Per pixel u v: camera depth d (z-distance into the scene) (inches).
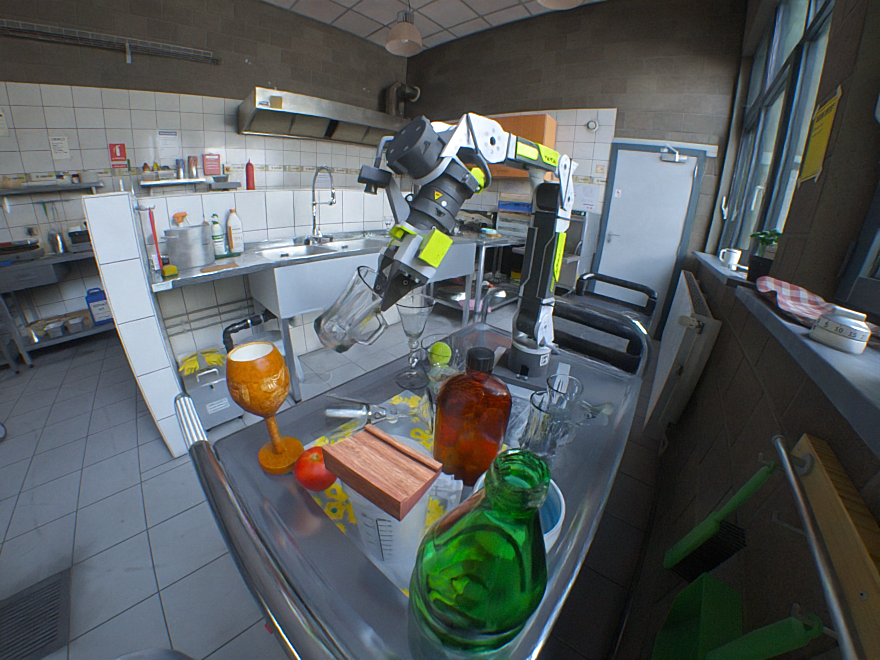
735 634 8.31
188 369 54.68
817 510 8.94
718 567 16.41
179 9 74.29
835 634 4.59
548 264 21.64
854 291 15.45
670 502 36.18
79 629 19.23
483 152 13.29
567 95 112.85
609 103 102.81
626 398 24.34
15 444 38.23
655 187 102.27
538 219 21.58
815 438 11.65
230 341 60.25
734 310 39.78
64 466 37.86
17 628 16.66
